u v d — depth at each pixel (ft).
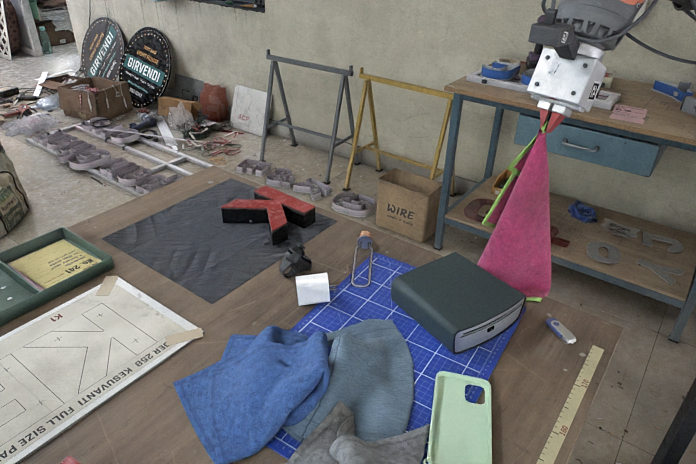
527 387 2.459
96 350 2.578
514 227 2.852
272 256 3.322
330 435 2.167
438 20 8.646
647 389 5.853
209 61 12.440
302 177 10.213
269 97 10.328
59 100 12.563
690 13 2.669
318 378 2.174
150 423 2.245
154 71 13.069
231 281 3.094
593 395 2.427
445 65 8.898
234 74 12.108
